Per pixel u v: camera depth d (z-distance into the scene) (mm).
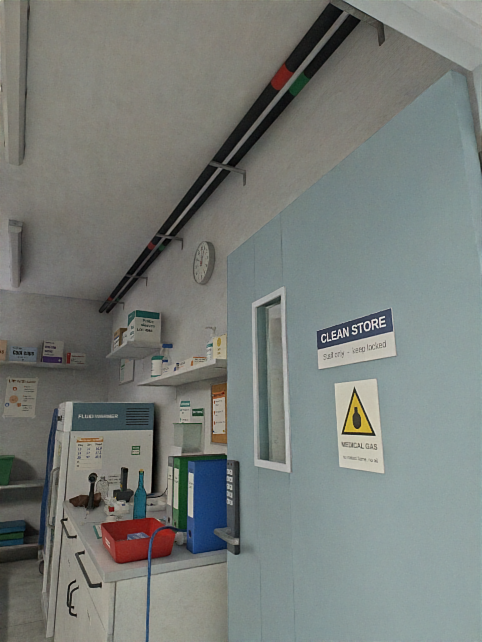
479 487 667
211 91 1879
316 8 1502
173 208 2921
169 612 1415
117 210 2942
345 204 1039
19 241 3249
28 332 4743
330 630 947
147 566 1416
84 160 2372
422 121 842
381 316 890
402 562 788
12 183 2596
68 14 1517
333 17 1367
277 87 1655
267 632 1178
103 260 3866
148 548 1479
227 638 1483
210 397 2273
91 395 4907
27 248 3582
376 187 944
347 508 934
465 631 667
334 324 1035
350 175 1032
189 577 1468
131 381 3955
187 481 1749
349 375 968
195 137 2185
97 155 2328
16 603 3259
